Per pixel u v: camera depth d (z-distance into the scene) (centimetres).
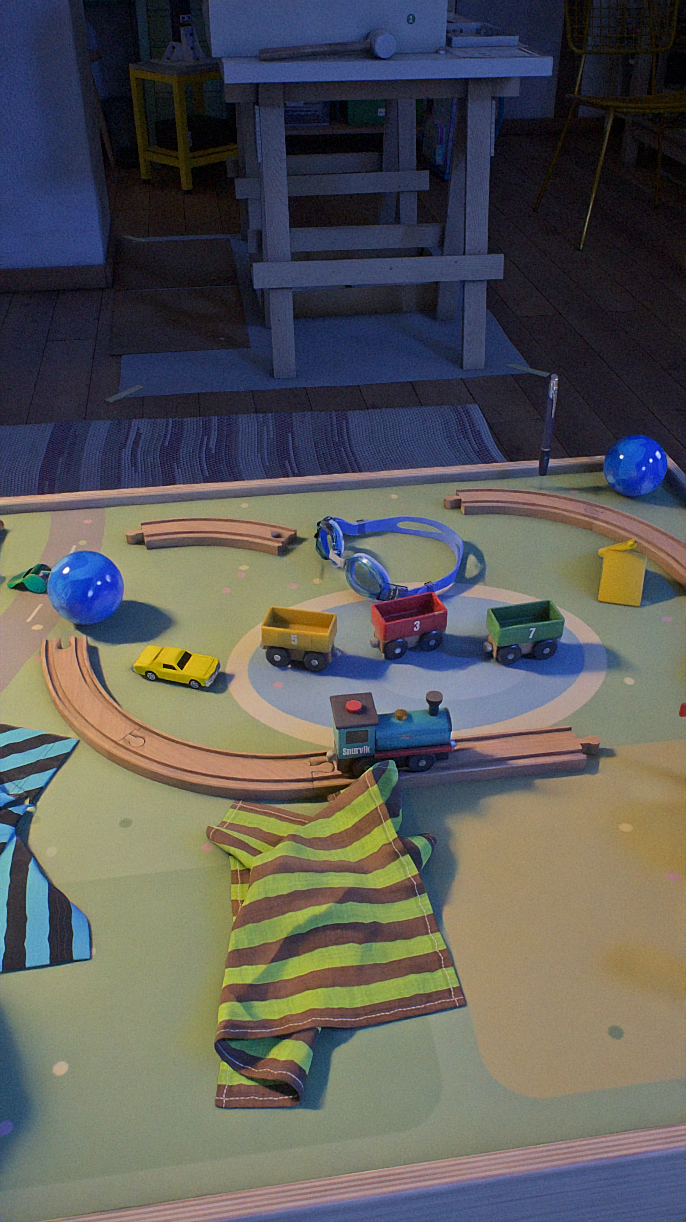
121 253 367.4
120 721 83.8
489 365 283.3
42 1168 55.9
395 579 103.1
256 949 66.5
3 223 323.1
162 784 79.7
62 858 73.6
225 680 90.0
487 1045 61.8
